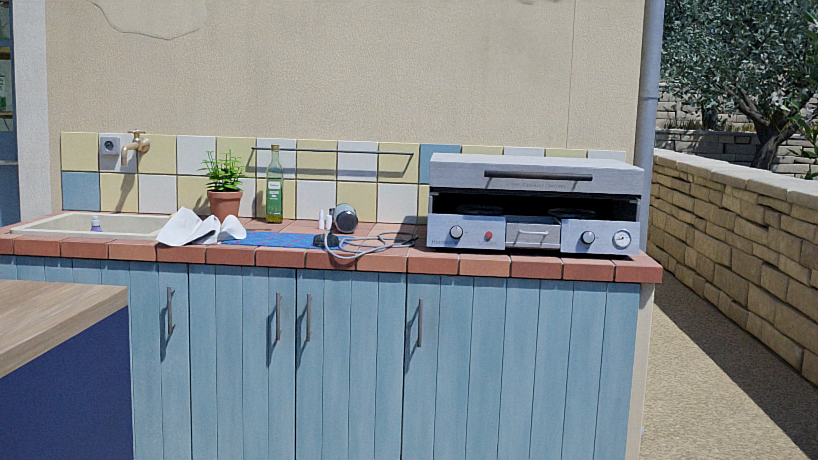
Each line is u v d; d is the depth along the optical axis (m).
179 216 2.458
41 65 2.933
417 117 2.884
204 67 2.900
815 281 3.881
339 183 2.929
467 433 2.424
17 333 1.338
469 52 2.835
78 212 2.970
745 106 13.670
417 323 2.376
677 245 6.321
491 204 2.792
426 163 2.898
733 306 5.015
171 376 2.451
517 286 2.340
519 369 2.381
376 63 2.861
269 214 2.839
